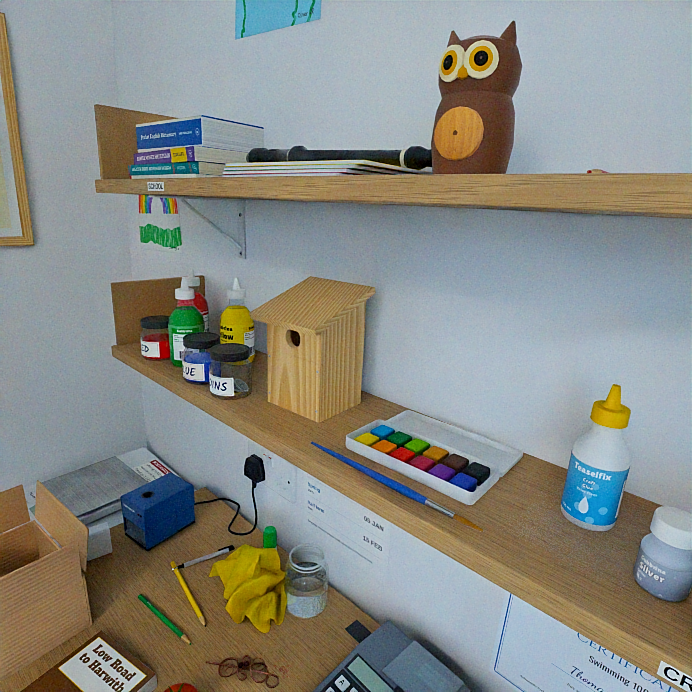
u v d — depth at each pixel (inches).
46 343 44.21
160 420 50.39
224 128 25.84
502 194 12.68
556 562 15.05
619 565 15.02
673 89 15.83
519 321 21.12
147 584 32.61
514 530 16.51
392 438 21.61
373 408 26.09
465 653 26.84
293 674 26.81
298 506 35.60
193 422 45.08
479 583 25.27
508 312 21.40
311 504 34.36
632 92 16.65
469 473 19.09
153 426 52.01
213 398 26.38
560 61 18.05
